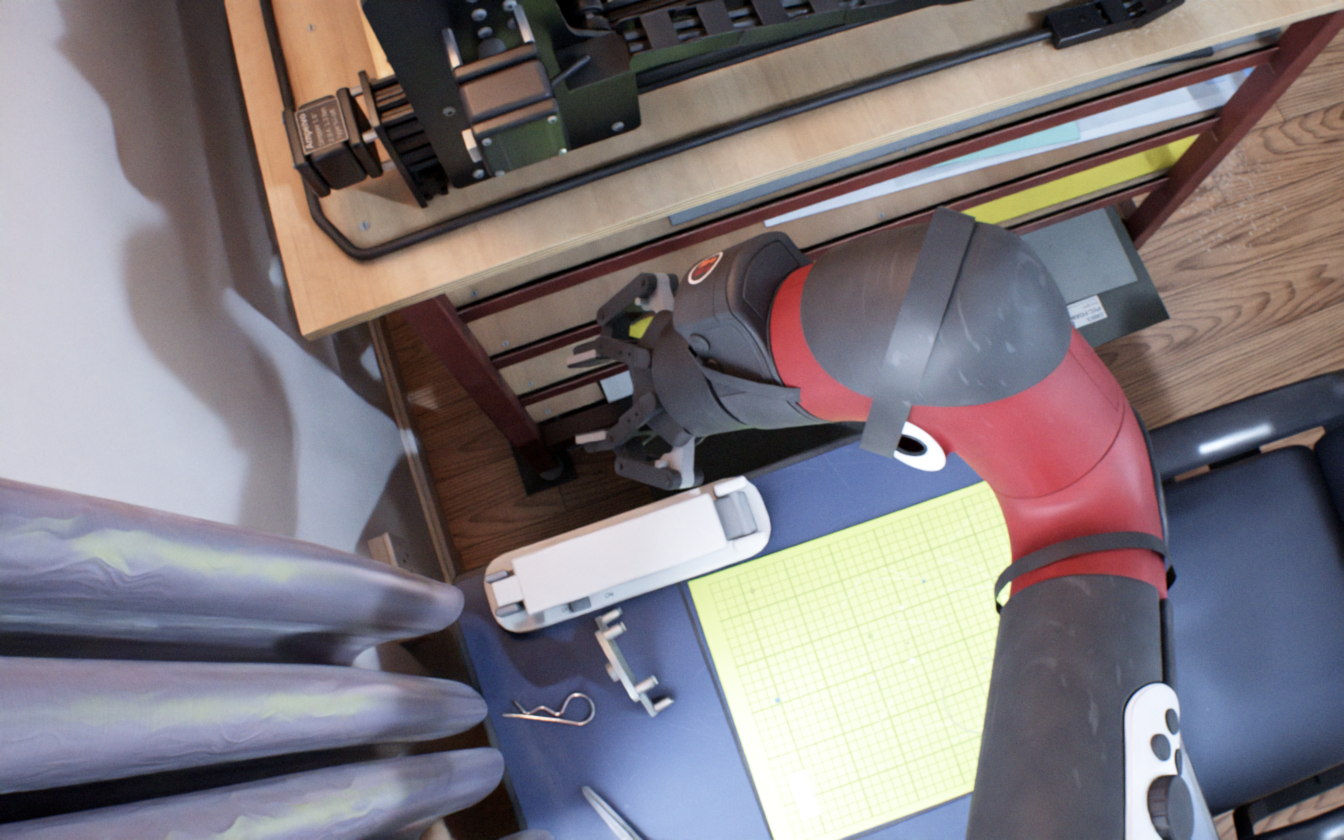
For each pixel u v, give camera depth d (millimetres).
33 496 337
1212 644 1244
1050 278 461
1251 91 1258
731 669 1060
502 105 625
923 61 877
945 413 472
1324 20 1075
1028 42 867
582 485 1858
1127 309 1663
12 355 635
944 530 1087
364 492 1423
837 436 1629
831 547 1087
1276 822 1660
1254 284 1906
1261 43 1195
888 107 867
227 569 478
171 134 1099
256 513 992
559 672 1068
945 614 1065
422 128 762
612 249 1153
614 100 793
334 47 903
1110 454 492
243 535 499
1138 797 394
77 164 827
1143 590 460
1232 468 1315
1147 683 432
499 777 948
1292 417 1164
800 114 868
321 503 1213
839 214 1349
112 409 760
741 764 1039
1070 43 869
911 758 1030
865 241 487
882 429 498
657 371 595
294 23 912
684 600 1083
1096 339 1652
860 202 1352
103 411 743
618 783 1038
